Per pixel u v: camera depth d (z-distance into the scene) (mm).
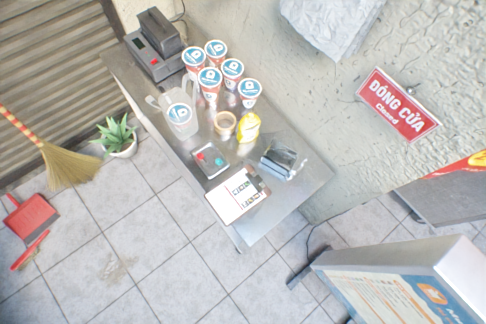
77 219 1800
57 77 1510
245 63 1281
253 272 1756
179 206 1873
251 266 1768
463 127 640
